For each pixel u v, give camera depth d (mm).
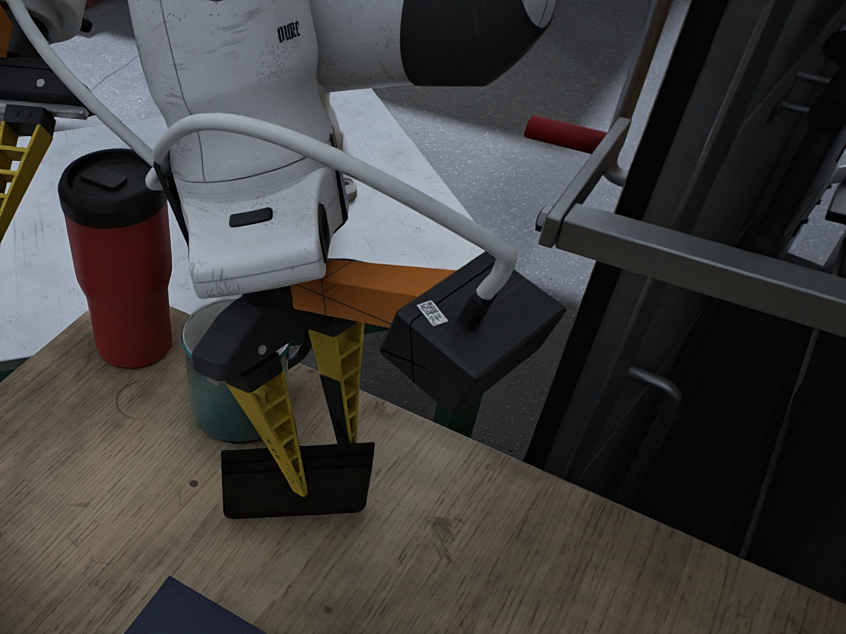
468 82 415
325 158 324
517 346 357
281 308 466
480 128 2585
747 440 1642
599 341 665
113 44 3255
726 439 1648
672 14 3067
